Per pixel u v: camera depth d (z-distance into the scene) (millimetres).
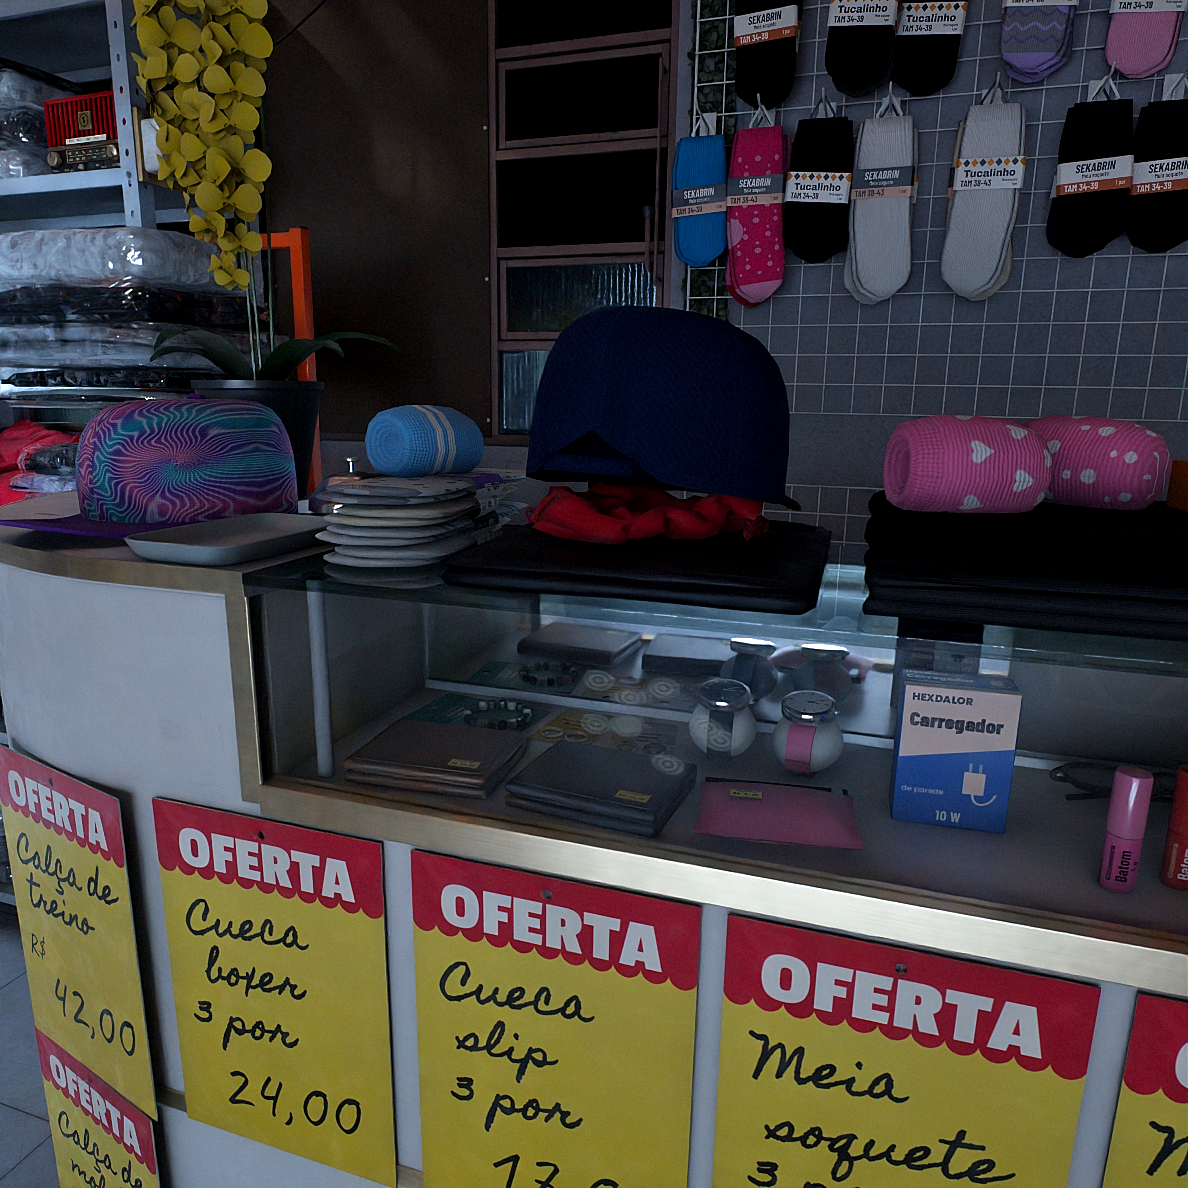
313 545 677
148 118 1534
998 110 1298
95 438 710
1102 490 505
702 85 1516
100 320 1147
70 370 1185
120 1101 737
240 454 744
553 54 1638
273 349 959
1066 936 453
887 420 1546
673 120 1584
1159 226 1294
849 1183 524
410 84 1723
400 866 591
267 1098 676
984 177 1320
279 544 633
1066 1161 477
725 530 608
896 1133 507
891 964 486
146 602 615
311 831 603
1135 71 1279
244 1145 704
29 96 1641
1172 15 1250
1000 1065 478
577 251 1692
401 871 591
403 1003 616
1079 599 454
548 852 546
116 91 1512
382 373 1877
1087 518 472
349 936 613
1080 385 1438
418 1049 614
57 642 661
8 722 766
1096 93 1304
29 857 747
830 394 1568
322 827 606
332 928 616
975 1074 484
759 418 526
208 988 671
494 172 1712
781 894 501
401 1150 648
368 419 1912
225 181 844
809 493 1617
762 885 503
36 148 1669
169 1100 720
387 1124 640
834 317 1539
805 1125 526
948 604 474
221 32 810
